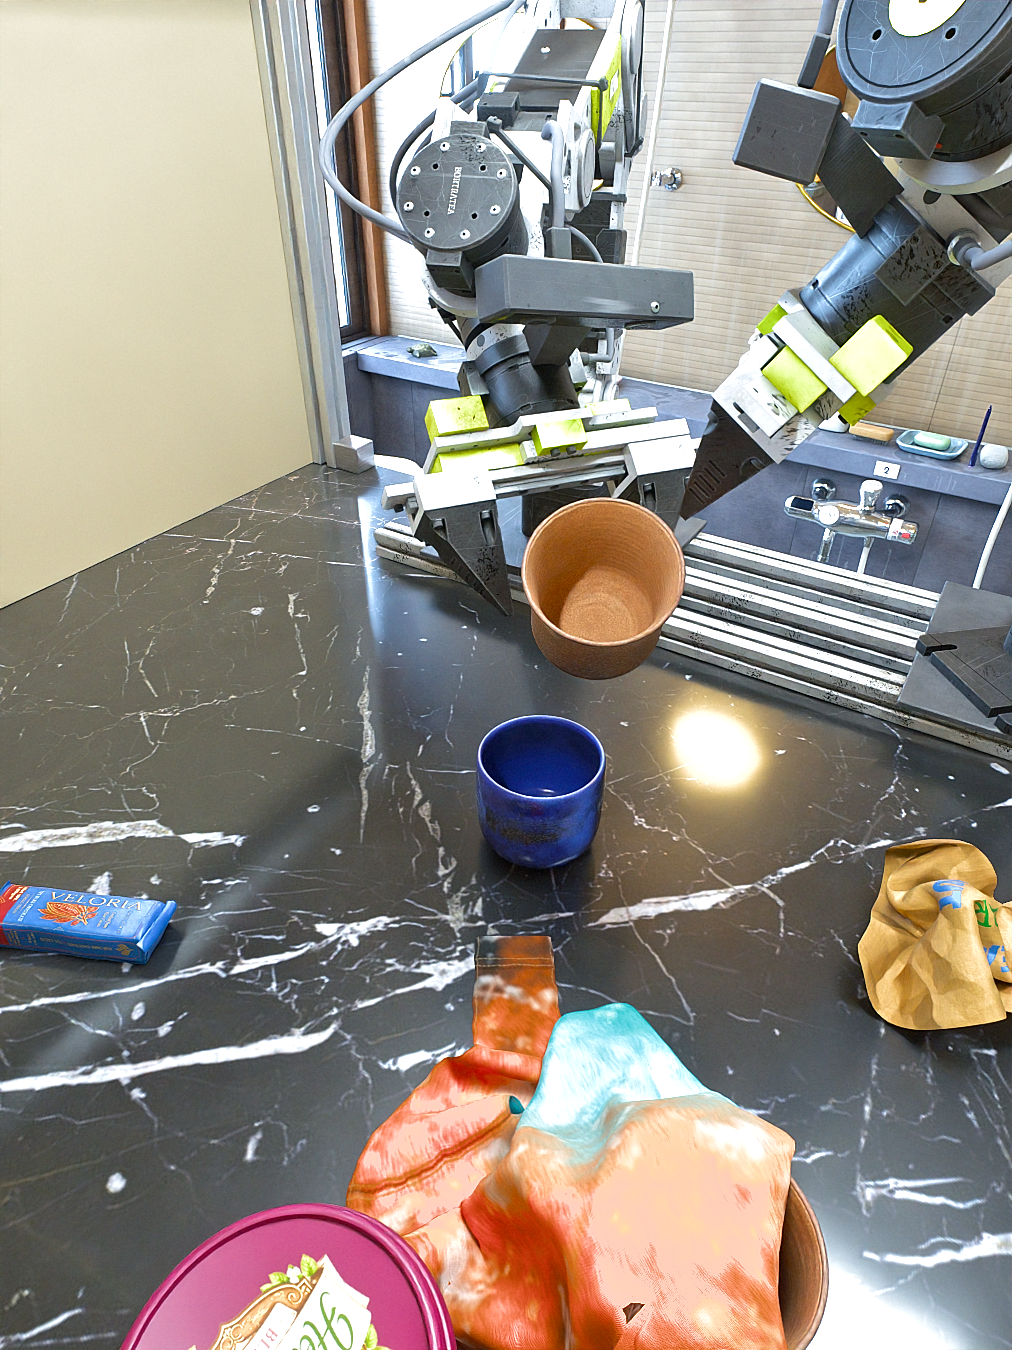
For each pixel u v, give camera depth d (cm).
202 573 90.9
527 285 41.2
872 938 50.2
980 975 45.2
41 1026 48.4
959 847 52.7
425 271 47.3
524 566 44.5
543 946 52.7
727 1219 31.3
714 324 213.6
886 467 188.9
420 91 223.9
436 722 70.8
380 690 74.3
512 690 74.5
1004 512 179.0
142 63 79.8
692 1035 48.2
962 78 24.7
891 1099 45.3
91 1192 41.3
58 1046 47.4
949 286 33.1
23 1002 49.6
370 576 90.7
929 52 25.2
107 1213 40.6
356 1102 45.0
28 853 58.9
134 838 60.1
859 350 31.7
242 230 94.9
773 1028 48.6
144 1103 44.9
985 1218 40.7
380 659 78.2
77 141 77.0
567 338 47.4
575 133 49.8
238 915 54.7
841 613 79.5
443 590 88.4
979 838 60.7
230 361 99.1
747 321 209.0
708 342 216.6
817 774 66.0
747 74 183.5
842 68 27.2
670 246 209.8
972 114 26.5
